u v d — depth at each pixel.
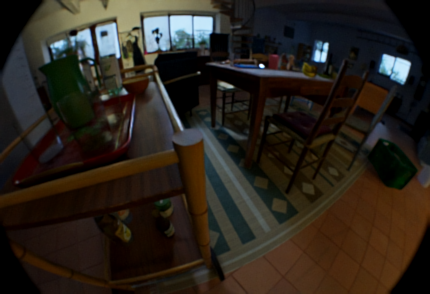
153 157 0.121
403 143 1.629
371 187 0.939
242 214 0.872
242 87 0.960
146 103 0.378
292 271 0.563
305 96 1.783
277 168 1.202
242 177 1.127
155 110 0.332
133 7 2.873
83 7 2.145
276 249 0.677
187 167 0.130
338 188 0.981
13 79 0.430
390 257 0.425
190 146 0.117
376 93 1.905
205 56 3.178
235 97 2.764
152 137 0.235
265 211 0.882
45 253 0.462
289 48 5.787
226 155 1.342
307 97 1.757
